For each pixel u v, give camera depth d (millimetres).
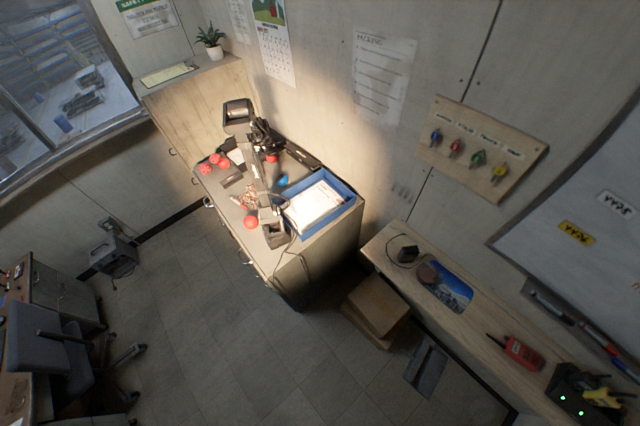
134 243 1895
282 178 1096
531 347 611
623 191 310
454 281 761
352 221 1124
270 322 1534
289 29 777
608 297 408
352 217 1088
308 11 659
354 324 1460
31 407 608
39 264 1135
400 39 501
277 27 815
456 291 739
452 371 1301
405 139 675
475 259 723
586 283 443
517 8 308
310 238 948
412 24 460
